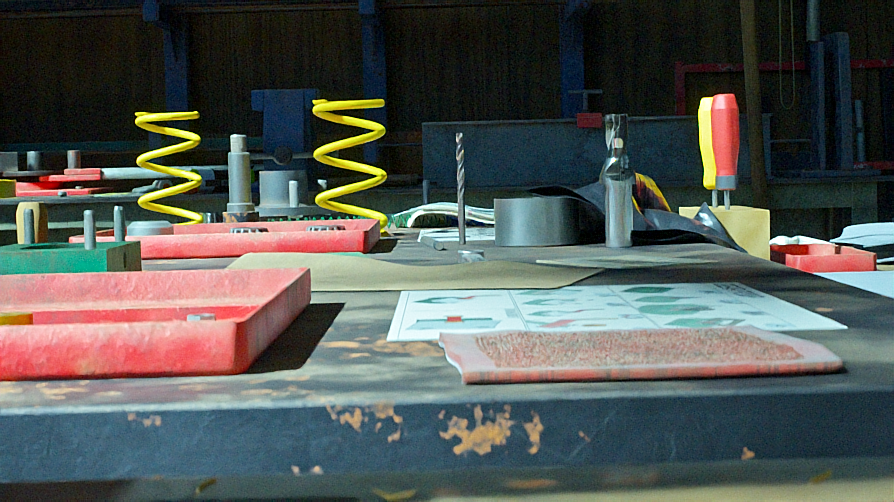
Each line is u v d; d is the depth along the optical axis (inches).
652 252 57.71
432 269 49.41
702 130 78.14
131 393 24.82
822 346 26.39
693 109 233.52
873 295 38.17
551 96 233.44
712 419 23.71
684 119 140.13
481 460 23.73
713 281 43.72
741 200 135.58
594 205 64.63
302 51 233.14
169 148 84.48
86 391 25.18
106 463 23.74
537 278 45.89
